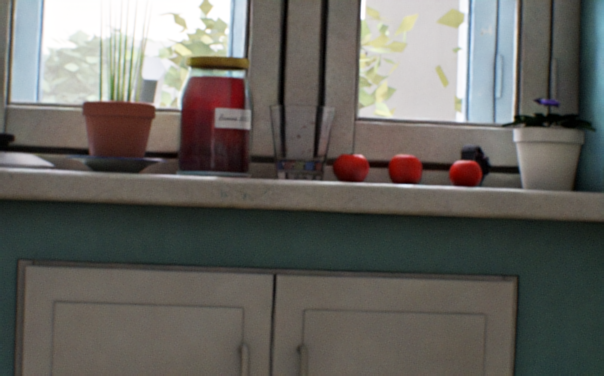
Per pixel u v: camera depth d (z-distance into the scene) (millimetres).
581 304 2349
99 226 2246
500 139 2458
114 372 2223
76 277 2221
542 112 2469
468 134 2451
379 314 2280
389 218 2308
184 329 2239
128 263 2254
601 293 2354
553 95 2460
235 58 2261
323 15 2446
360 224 2302
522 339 2334
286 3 2430
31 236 2232
